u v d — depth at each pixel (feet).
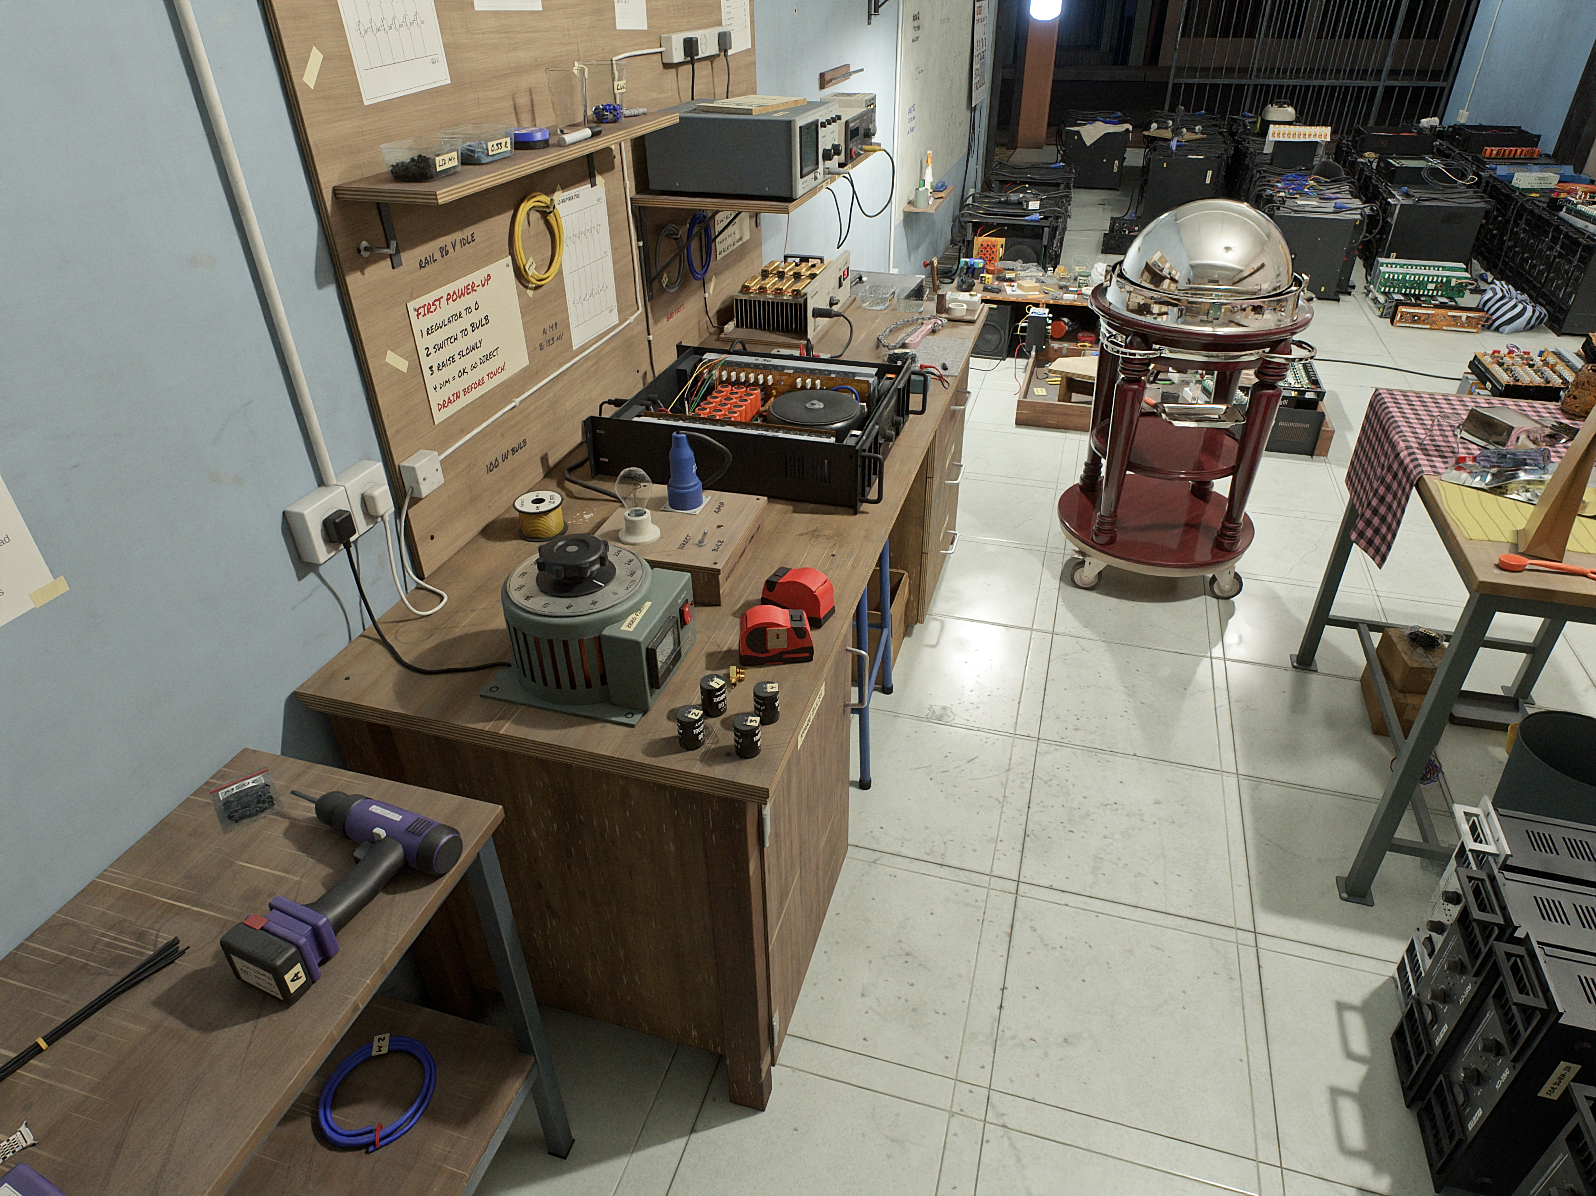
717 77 8.544
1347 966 6.535
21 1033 3.306
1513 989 4.593
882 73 14.486
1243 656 9.452
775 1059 5.730
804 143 6.946
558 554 4.515
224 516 4.270
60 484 3.553
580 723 4.527
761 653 4.852
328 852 3.970
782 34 10.137
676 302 8.404
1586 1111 4.105
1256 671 9.251
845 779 6.621
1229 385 10.202
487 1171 5.476
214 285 4.052
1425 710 6.122
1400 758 6.411
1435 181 20.850
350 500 4.835
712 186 7.162
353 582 5.119
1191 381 15.191
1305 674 9.205
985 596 10.393
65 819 3.762
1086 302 15.546
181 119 3.801
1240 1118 5.684
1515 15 27.318
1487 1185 5.162
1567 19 23.975
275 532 4.561
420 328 5.229
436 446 5.523
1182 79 33.649
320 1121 4.663
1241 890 7.076
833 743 6.026
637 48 7.090
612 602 4.443
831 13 11.650
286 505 4.601
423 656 4.981
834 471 6.165
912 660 9.452
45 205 3.362
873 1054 6.041
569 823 5.053
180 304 3.914
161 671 4.078
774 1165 5.488
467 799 4.216
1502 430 6.847
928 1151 5.544
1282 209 19.058
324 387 4.723
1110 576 10.706
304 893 3.795
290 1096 3.155
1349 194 20.204
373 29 4.606
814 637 5.087
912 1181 5.409
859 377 7.219
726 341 9.089
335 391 4.797
